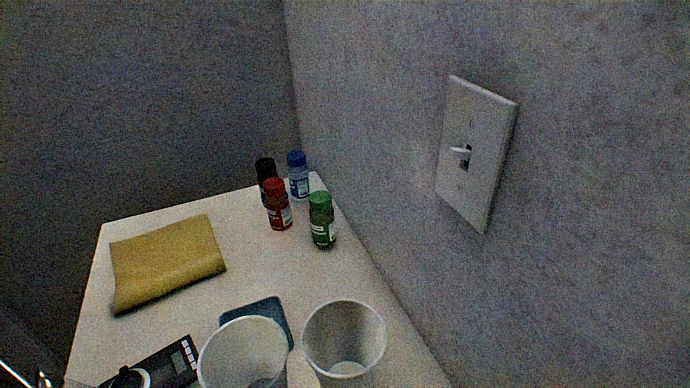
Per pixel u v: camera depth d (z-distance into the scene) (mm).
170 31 678
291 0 658
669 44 144
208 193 895
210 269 570
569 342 236
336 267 587
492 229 283
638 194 171
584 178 196
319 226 591
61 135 700
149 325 510
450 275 365
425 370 441
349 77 486
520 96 223
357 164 547
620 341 200
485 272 306
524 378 292
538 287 251
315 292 547
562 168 208
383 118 419
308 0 566
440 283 390
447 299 384
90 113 699
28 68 623
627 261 185
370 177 509
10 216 743
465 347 374
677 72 144
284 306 528
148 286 543
